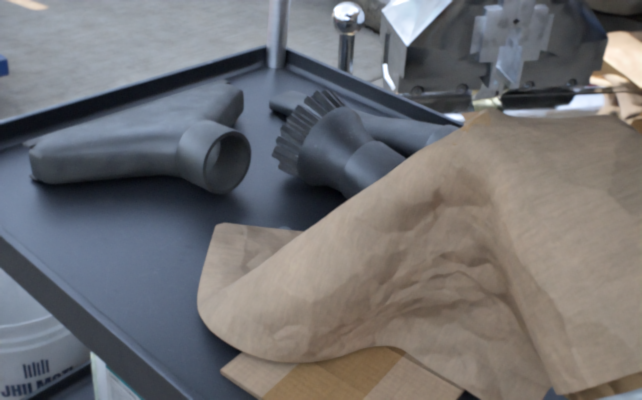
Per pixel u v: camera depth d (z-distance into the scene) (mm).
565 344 324
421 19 1125
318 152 602
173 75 774
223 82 735
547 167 334
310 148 601
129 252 541
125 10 2445
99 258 531
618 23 2909
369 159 587
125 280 513
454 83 1191
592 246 310
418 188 378
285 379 445
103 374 745
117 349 443
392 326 467
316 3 2725
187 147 592
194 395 404
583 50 1168
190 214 591
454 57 1139
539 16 1115
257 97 794
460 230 401
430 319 464
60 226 559
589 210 315
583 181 323
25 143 592
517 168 339
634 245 300
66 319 482
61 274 512
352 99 815
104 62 2062
